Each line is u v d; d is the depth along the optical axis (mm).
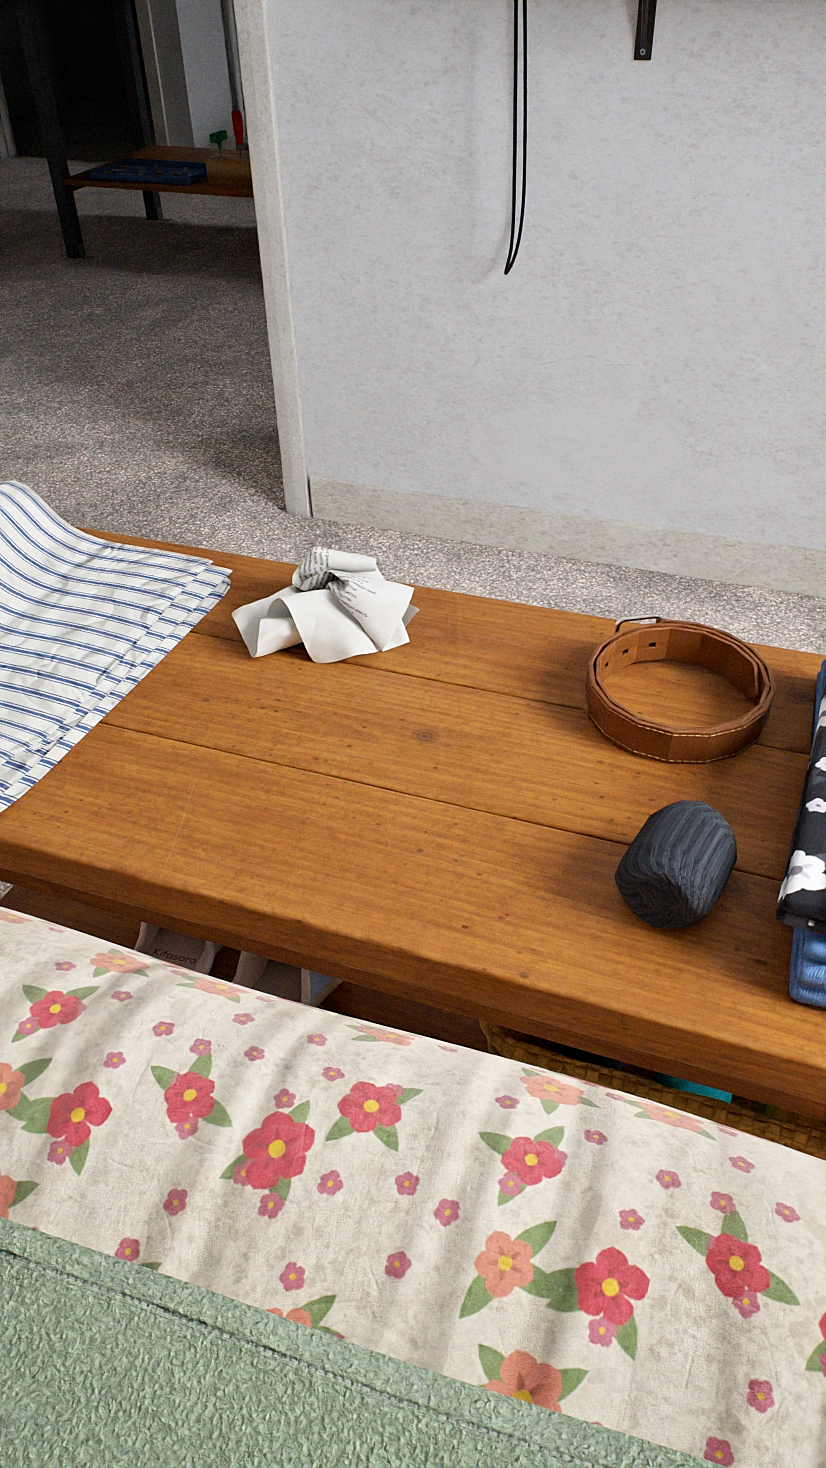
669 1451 351
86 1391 373
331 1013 549
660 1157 441
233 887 701
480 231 1746
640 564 1974
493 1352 386
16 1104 462
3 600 936
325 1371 374
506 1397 365
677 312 1711
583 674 873
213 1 4514
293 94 1726
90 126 5523
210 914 708
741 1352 378
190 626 941
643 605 1885
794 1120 866
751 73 1498
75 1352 382
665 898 642
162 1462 357
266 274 1905
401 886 698
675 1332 384
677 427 1817
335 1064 477
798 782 766
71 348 2977
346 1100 457
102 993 510
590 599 1905
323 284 1891
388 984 743
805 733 808
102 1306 393
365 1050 490
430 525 2083
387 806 757
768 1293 391
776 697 843
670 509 1905
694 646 862
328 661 892
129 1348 382
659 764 785
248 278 3439
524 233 1724
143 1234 422
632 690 855
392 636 910
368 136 1722
